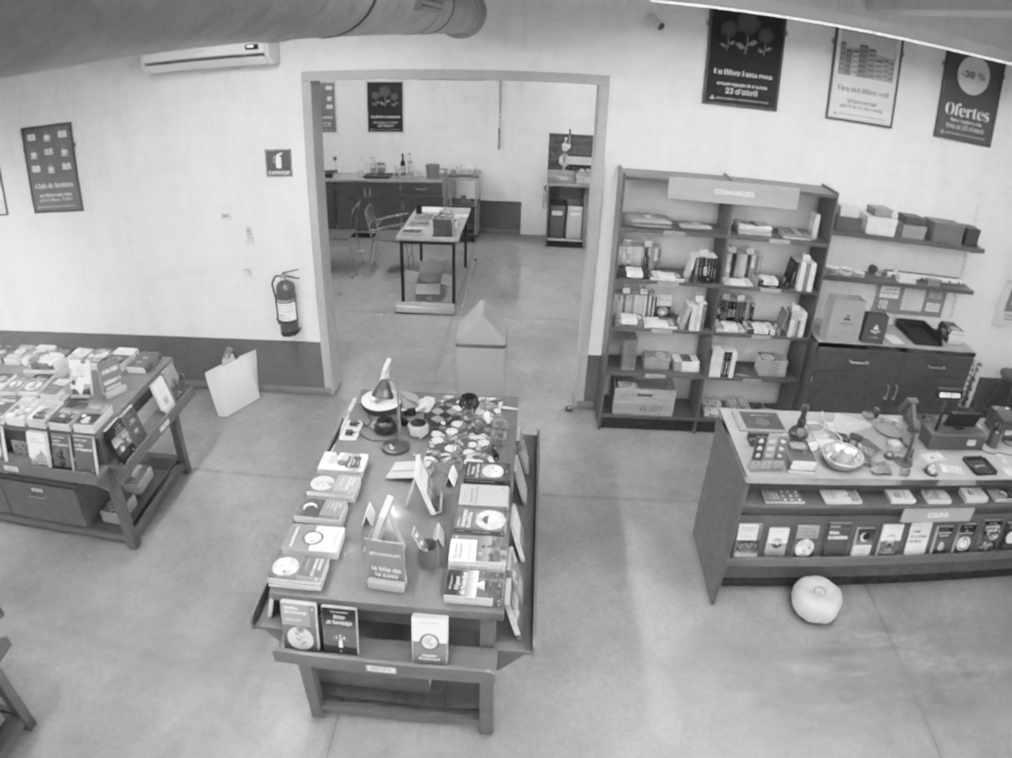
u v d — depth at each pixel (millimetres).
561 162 8949
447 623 2446
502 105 8881
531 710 2996
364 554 2679
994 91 4010
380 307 7197
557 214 9015
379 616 2530
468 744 2822
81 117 4521
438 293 7252
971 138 4197
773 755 2726
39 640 3079
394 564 2477
